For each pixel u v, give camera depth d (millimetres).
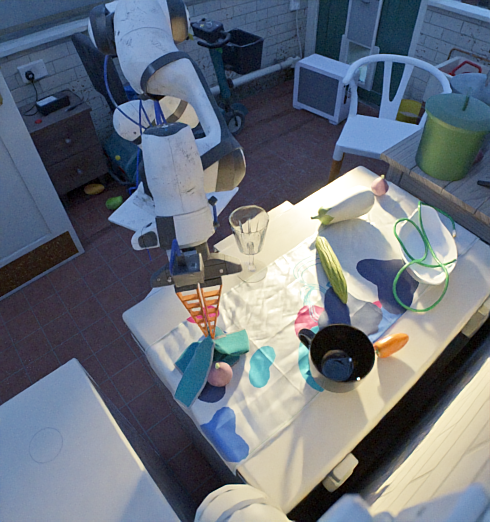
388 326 798
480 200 1005
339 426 673
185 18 759
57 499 600
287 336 792
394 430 1465
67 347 1735
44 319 1834
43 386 730
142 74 649
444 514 127
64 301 1901
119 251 2106
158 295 866
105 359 1696
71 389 727
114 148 2268
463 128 908
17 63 1927
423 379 1586
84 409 701
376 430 1469
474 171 1088
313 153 2642
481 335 1715
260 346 779
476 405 453
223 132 651
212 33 2064
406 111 2718
